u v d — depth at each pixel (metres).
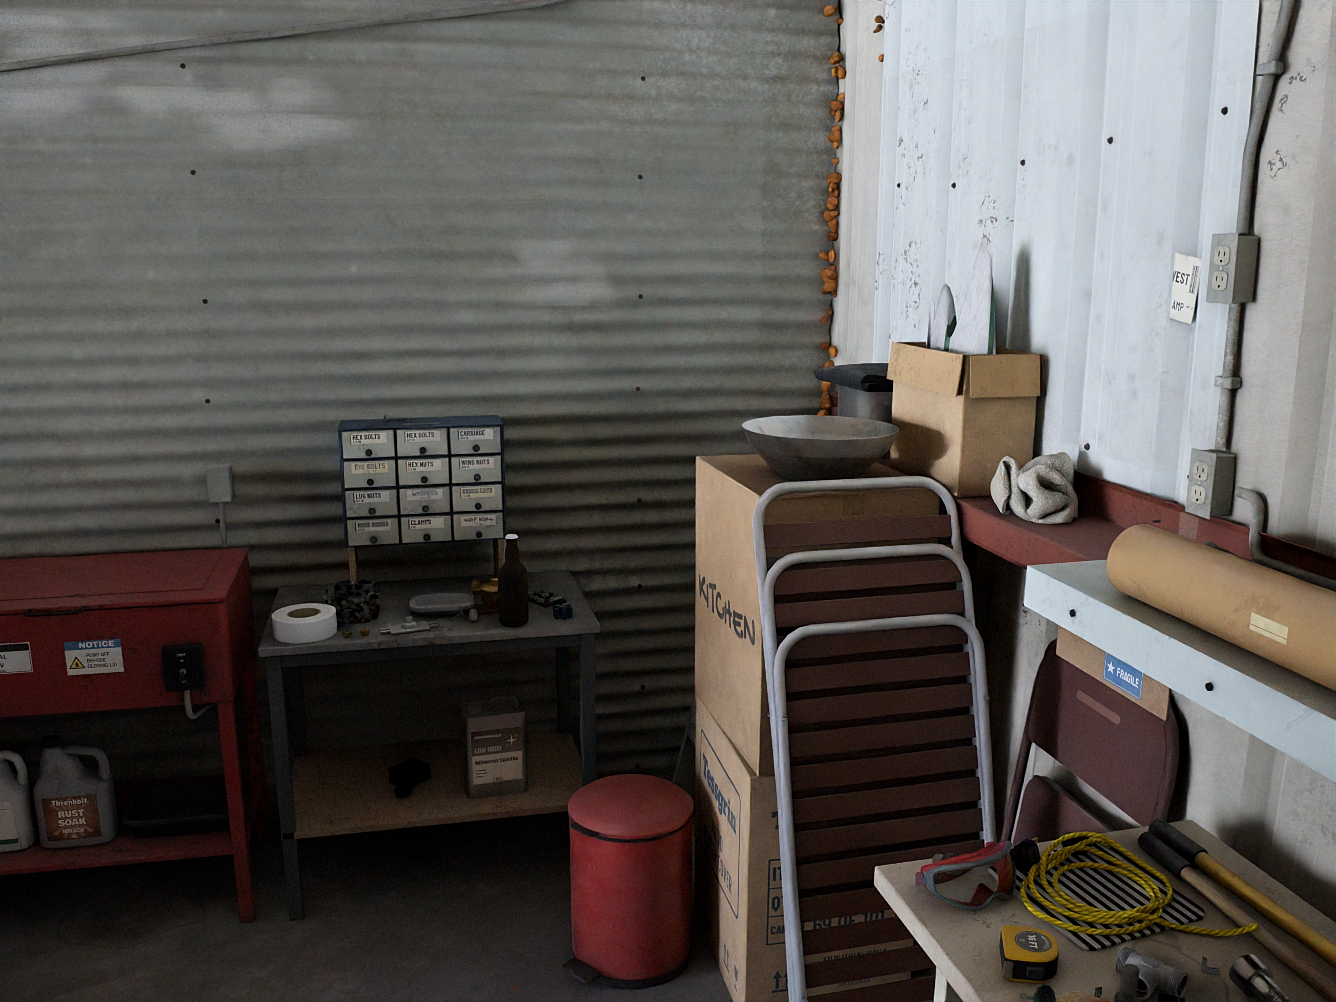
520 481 3.307
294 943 2.762
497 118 3.078
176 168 2.905
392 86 3.002
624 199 3.200
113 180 2.879
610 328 3.284
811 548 2.252
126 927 2.808
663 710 3.580
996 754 2.589
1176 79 1.850
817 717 2.132
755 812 2.358
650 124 3.174
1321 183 1.580
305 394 3.109
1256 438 1.738
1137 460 2.016
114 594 2.648
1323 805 1.624
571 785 3.076
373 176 3.025
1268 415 1.704
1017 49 2.365
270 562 3.183
